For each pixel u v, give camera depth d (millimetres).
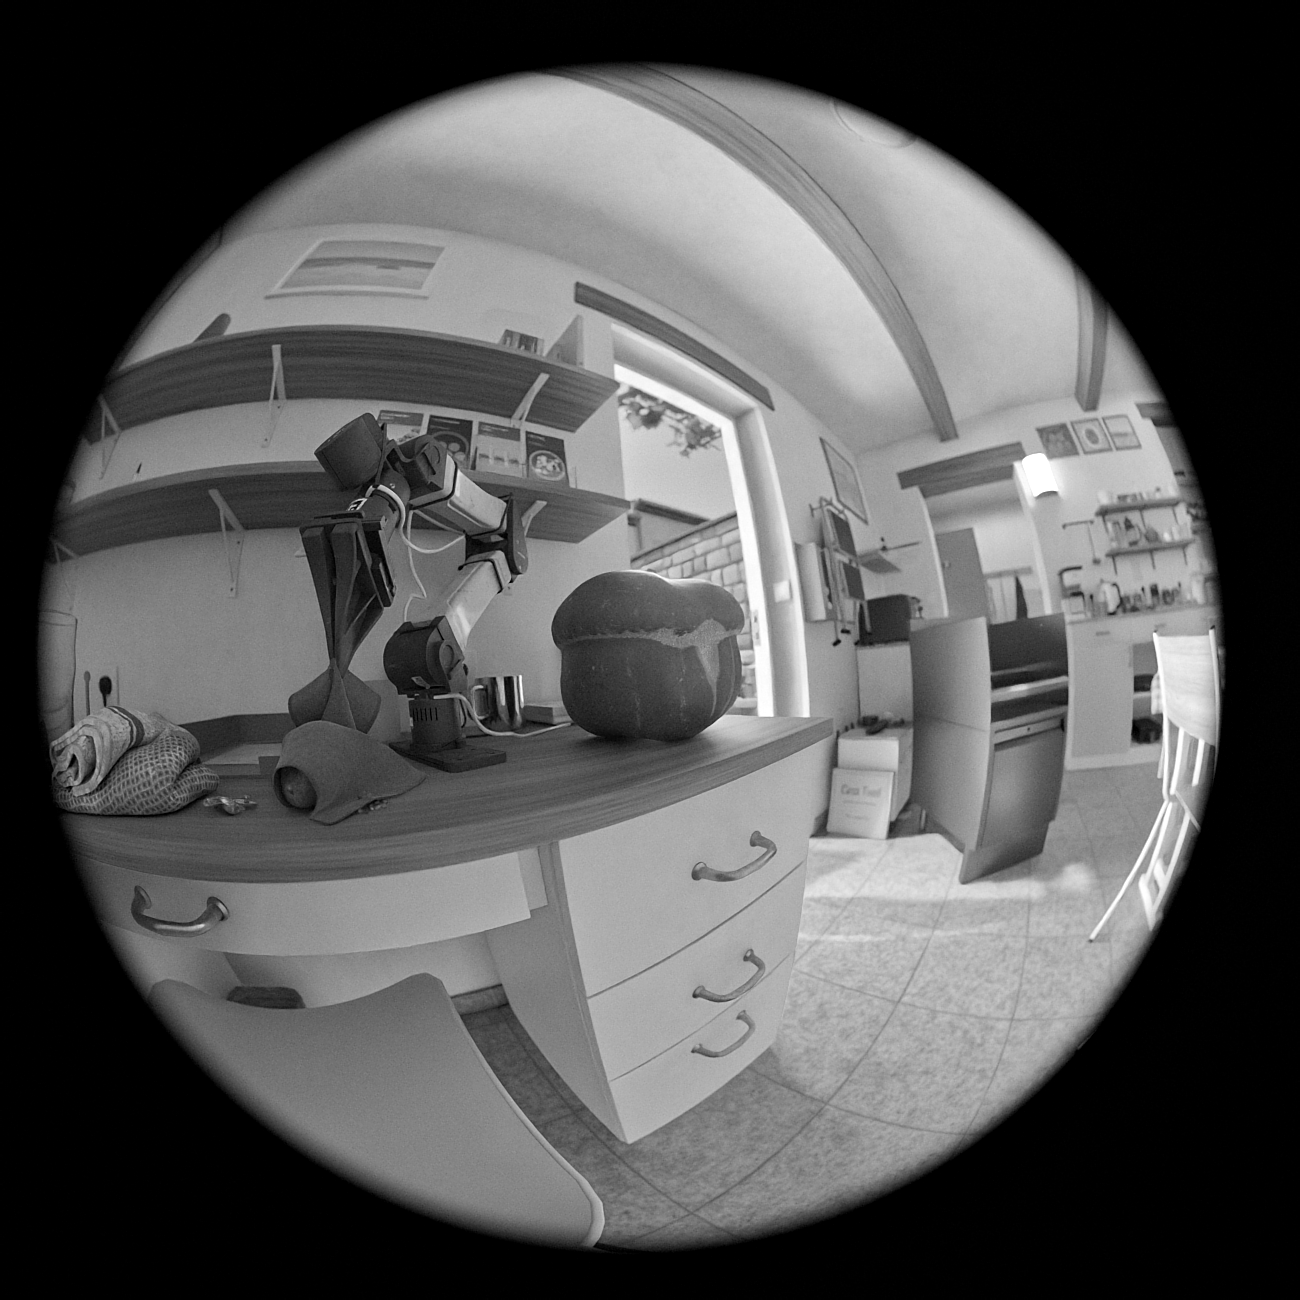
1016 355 801
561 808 230
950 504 3200
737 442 1693
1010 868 693
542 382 685
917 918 721
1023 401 1143
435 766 336
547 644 841
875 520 2516
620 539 987
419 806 220
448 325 688
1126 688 688
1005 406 1304
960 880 780
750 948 391
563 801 239
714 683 392
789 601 1588
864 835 1362
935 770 1110
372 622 288
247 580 447
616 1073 249
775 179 394
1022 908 485
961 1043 218
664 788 282
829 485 2009
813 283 981
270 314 335
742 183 491
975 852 764
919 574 2265
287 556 503
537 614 832
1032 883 549
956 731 970
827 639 1694
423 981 288
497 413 776
